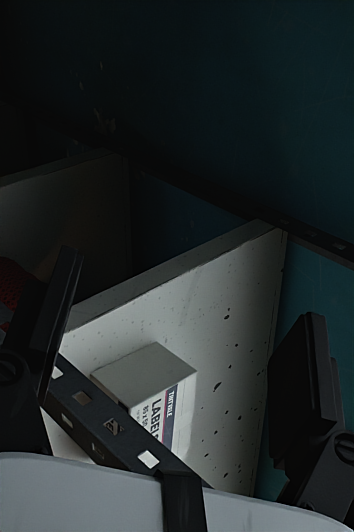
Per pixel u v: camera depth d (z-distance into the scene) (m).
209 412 0.967
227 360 0.938
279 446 0.172
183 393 0.731
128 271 1.288
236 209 0.982
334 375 0.177
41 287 0.167
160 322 0.773
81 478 0.120
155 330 0.772
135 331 0.744
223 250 0.817
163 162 1.075
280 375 0.187
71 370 0.601
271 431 0.181
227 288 0.853
